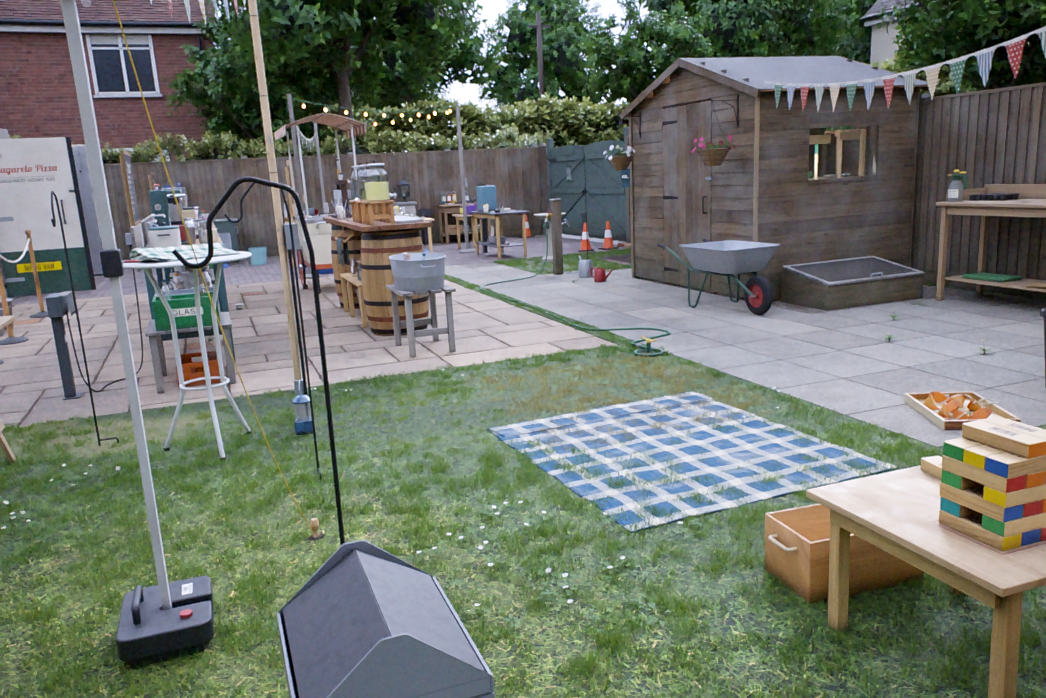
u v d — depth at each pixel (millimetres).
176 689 2293
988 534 1956
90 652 2482
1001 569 1850
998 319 6457
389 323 7122
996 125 7340
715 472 3624
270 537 3226
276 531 3278
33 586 2944
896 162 8030
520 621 2525
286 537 3213
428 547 3055
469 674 1325
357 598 1438
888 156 7985
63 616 2724
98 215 2281
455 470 3825
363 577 1485
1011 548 1936
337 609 1449
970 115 7579
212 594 2698
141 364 6177
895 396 4603
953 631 2362
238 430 4650
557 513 3288
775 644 2342
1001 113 7290
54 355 7127
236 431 4634
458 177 16620
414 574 1624
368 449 4193
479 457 3916
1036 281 6883
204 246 4281
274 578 2893
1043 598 2510
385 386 5375
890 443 3837
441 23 17371
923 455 3711
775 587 2647
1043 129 6957
